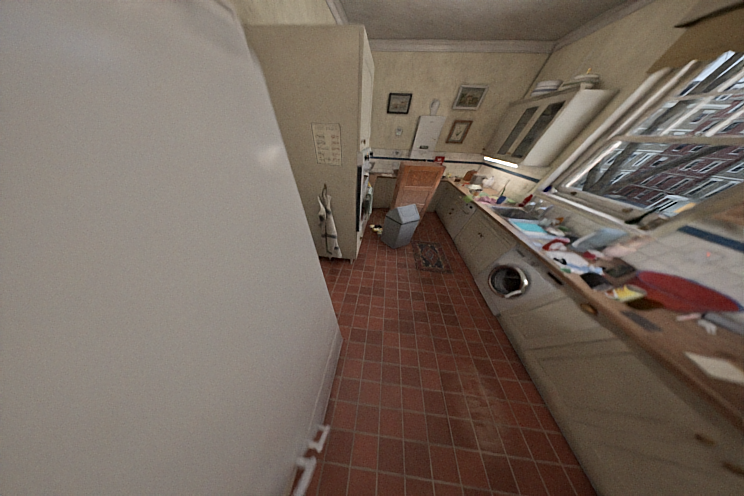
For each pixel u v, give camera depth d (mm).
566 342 1032
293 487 837
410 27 1875
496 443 982
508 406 1120
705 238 930
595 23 1638
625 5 1419
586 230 1463
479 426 1037
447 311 1710
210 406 151
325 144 1082
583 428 898
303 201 1482
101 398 83
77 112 65
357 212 1531
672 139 1170
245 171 147
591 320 940
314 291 402
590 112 1523
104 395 84
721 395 576
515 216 2100
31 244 60
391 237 2477
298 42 752
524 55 2146
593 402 878
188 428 133
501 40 2037
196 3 101
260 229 178
